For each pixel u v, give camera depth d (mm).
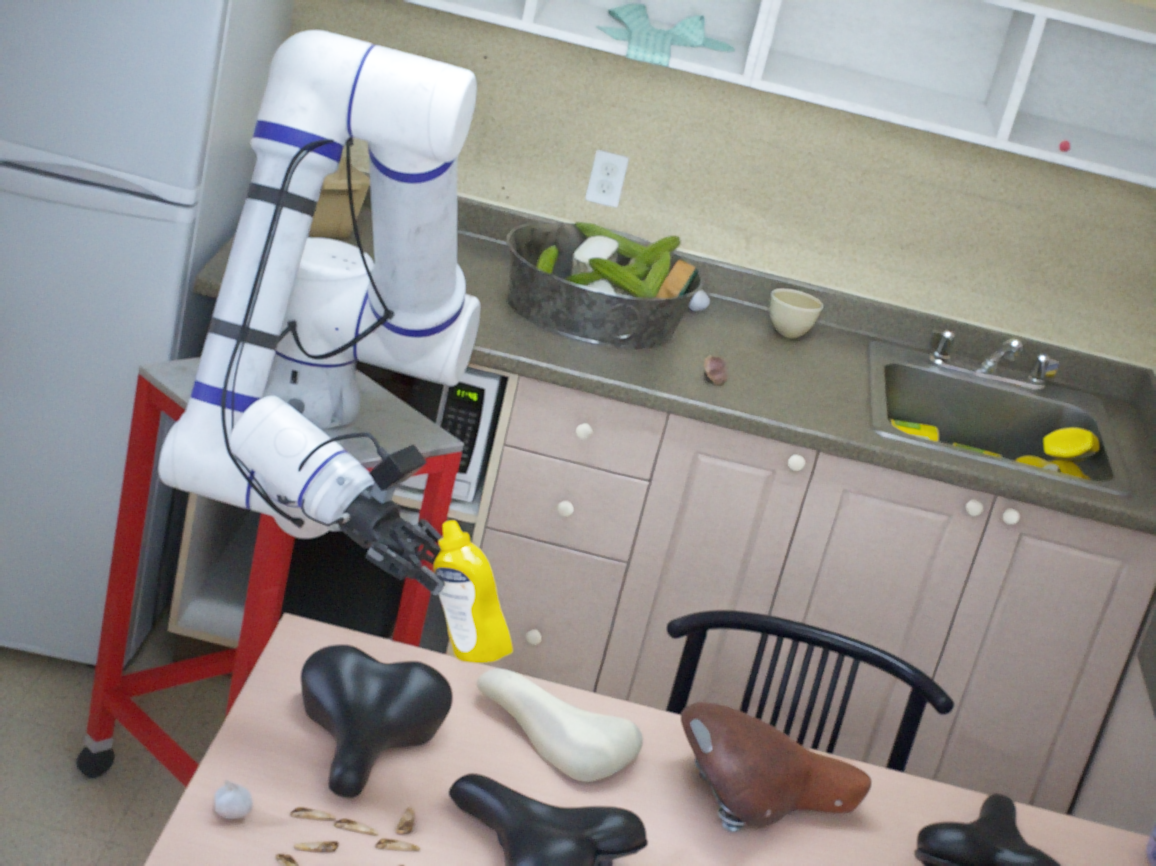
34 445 3893
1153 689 3661
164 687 3843
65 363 3818
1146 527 3745
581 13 4009
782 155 4196
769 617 3309
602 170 4246
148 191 3686
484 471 4115
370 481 2726
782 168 4207
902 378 4189
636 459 3840
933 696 3208
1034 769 4009
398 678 2849
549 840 2563
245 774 2707
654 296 3911
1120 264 4206
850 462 3793
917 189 4192
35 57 3581
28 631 4064
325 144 2824
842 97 3846
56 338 3798
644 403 3761
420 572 2667
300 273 3318
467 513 3927
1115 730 3891
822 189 4215
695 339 4049
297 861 2563
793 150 4190
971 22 4035
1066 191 4158
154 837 3712
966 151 4149
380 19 4179
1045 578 3842
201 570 4224
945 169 4169
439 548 2729
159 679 3824
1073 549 3816
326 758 2783
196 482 2845
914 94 4014
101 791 3802
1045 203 4173
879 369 4112
